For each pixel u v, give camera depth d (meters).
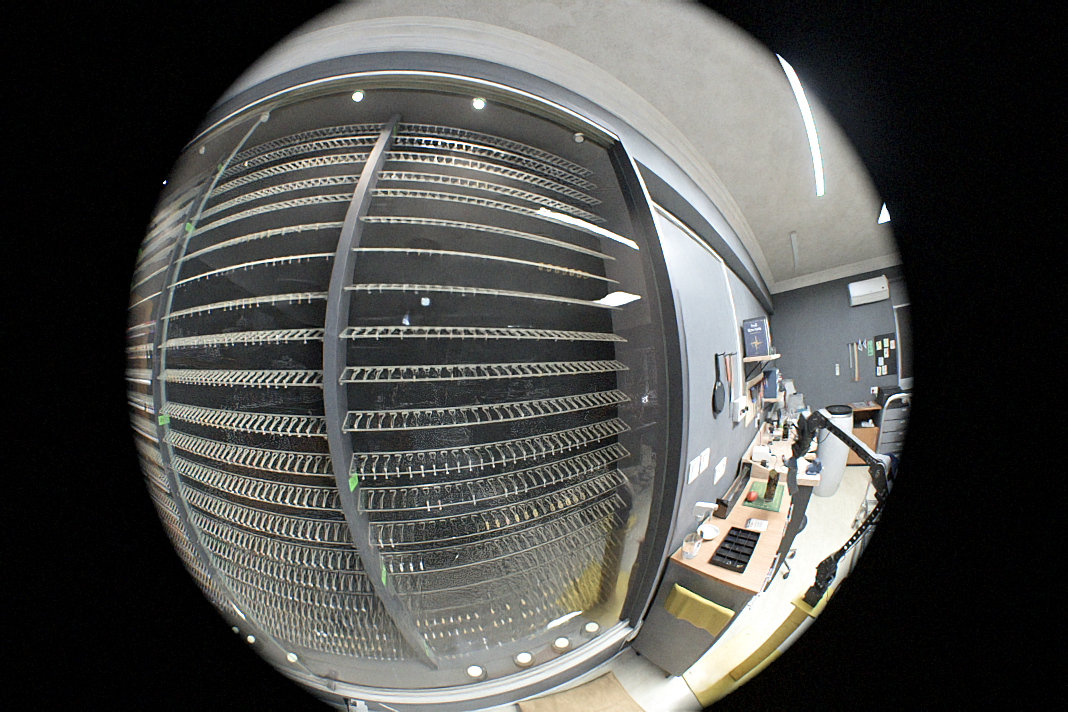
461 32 0.210
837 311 1.014
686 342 0.576
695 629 0.264
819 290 1.286
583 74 0.406
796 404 1.355
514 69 0.354
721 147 0.566
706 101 0.347
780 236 1.038
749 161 0.548
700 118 0.458
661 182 0.571
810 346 1.545
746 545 0.372
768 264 1.583
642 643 0.419
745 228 1.127
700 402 0.639
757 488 0.661
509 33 0.241
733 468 0.862
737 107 0.278
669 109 0.483
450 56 0.268
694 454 0.611
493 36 0.246
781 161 0.388
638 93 0.453
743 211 0.981
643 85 0.404
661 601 0.469
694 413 0.614
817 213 0.499
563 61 0.356
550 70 0.381
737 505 0.630
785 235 0.987
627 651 0.454
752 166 0.568
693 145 0.639
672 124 0.558
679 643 0.271
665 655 0.274
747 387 0.957
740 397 0.876
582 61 0.353
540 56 0.340
